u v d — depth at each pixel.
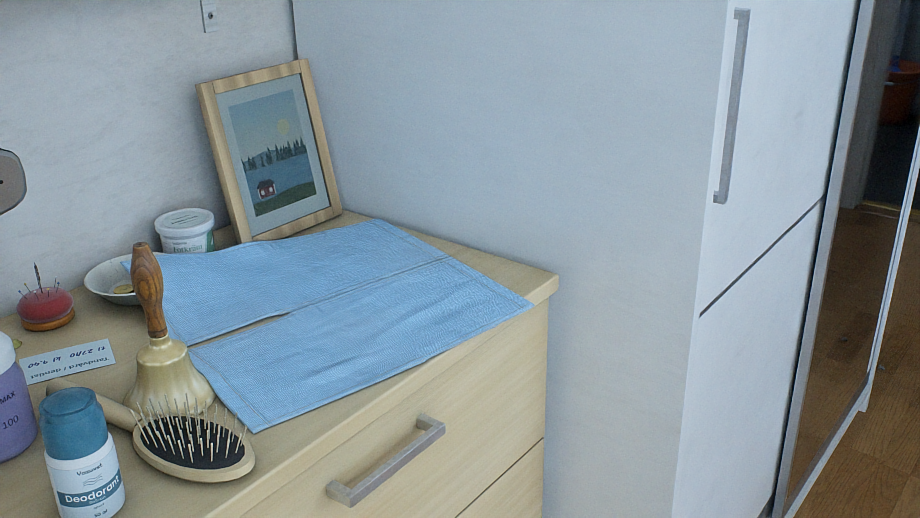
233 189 1.087
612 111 0.954
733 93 0.932
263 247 1.108
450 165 1.122
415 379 0.863
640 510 1.133
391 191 1.204
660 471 1.091
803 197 1.360
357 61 1.156
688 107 0.899
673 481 1.084
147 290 0.763
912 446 2.054
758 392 1.439
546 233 1.067
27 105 0.958
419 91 1.110
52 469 0.652
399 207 1.205
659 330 1.017
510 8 0.986
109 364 0.883
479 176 1.100
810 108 1.270
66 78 0.985
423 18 1.065
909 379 2.303
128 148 1.069
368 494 0.866
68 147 1.007
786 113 1.186
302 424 0.789
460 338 0.913
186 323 0.948
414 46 1.089
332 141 1.240
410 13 1.075
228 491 0.710
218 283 1.023
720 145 1.018
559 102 0.991
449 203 1.146
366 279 1.037
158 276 0.765
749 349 1.332
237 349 0.900
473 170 1.102
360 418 0.808
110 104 1.035
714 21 0.852
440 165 1.132
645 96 0.924
